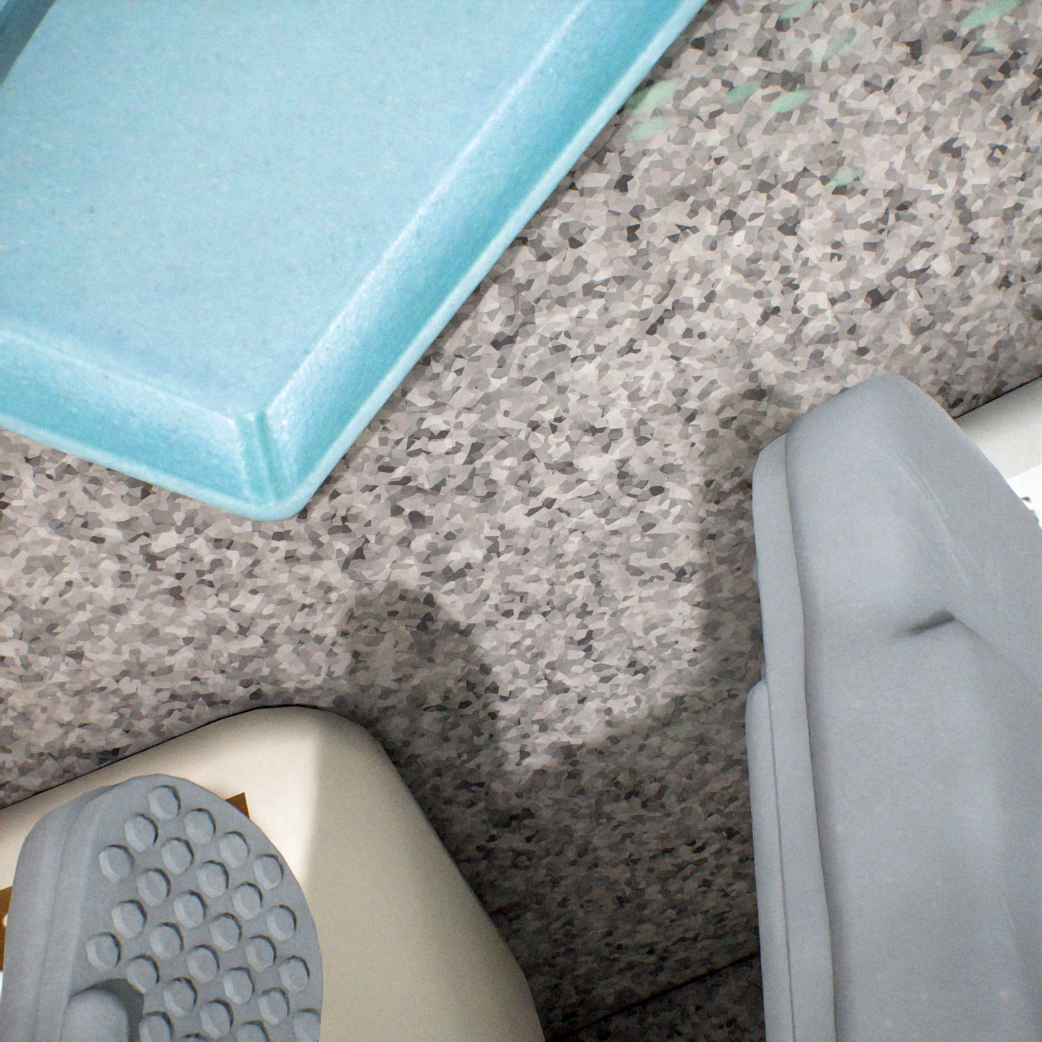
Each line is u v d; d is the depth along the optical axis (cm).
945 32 35.9
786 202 37.5
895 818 12.5
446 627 42.6
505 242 34.1
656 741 46.4
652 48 32.3
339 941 38.3
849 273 38.9
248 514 36.7
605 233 37.1
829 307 39.3
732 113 36.0
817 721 13.3
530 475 40.4
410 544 40.9
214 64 32.6
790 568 14.3
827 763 13.0
